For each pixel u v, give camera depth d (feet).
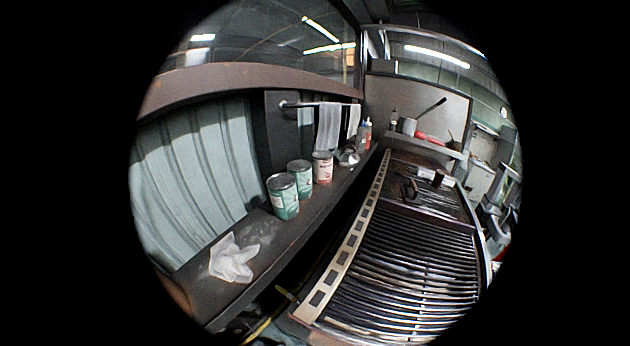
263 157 1.343
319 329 0.467
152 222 0.373
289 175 1.130
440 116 2.430
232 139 1.086
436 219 1.427
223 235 0.872
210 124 0.828
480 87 3.391
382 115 3.328
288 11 3.023
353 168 2.025
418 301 0.638
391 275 0.964
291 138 1.458
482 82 3.055
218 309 0.332
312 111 2.124
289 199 1.029
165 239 0.483
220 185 1.081
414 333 0.355
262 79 0.837
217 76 0.518
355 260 1.192
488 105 3.523
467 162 5.184
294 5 2.606
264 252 0.824
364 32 2.241
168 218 0.563
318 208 1.279
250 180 1.429
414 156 3.114
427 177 2.555
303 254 2.697
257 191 1.566
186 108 0.566
